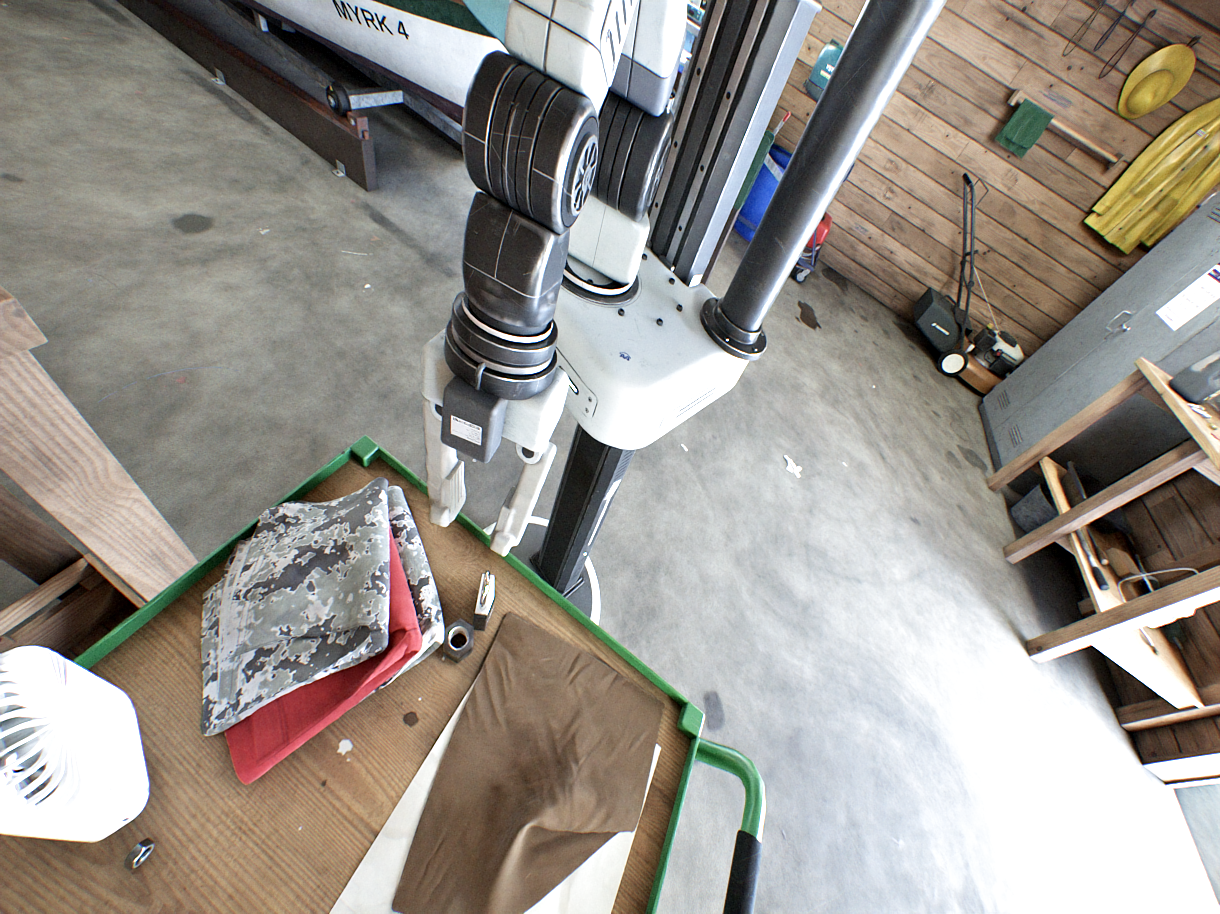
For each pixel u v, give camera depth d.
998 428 3.003
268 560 0.401
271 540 0.419
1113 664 2.114
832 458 2.291
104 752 0.282
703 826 1.147
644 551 1.556
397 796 0.367
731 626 1.512
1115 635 1.736
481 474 1.496
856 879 1.206
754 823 0.424
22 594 0.936
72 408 0.488
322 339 1.572
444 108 2.007
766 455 2.108
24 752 0.242
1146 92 2.566
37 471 0.486
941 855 1.327
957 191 3.284
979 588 2.120
